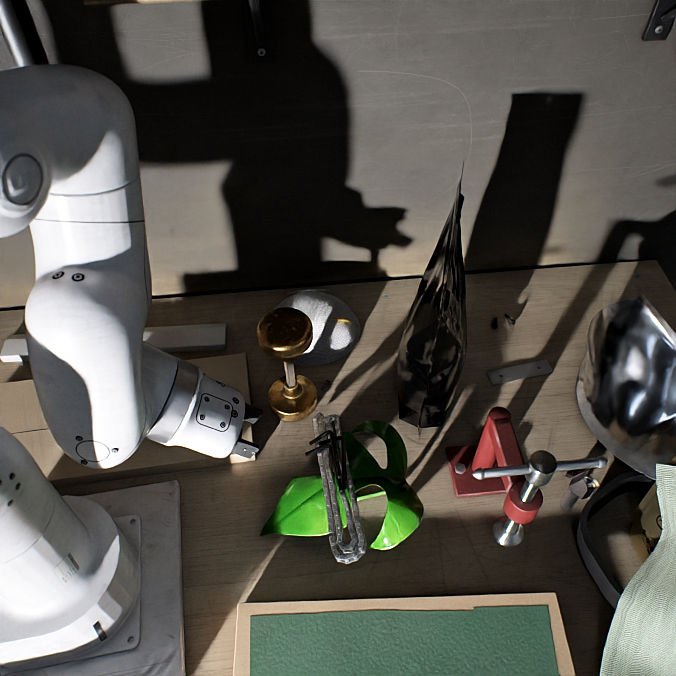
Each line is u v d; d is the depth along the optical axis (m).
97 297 0.431
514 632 0.575
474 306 0.851
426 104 0.684
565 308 0.847
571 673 0.554
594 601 0.610
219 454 0.576
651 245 0.890
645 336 0.693
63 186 0.407
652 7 0.627
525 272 0.890
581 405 0.742
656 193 0.816
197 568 0.633
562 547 0.644
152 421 0.542
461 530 0.656
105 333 0.435
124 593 0.569
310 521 0.631
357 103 0.675
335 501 0.604
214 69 0.631
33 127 0.350
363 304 0.855
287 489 0.669
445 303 0.543
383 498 0.679
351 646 0.569
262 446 0.719
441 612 0.587
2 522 0.417
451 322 0.607
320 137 0.702
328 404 0.754
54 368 0.441
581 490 0.621
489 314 0.842
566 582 0.622
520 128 0.720
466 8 0.609
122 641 0.573
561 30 0.636
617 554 0.639
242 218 0.779
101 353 0.439
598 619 0.600
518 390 0.765
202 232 0.790
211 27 0.599
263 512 0.670
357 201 0.777
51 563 0.487
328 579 0.625
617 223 0.850
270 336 0.637
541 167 0.765
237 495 0.682
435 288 0.598
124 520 0.645
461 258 0.659
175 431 0.551
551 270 0.892
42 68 0.380
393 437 0.687
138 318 0.459
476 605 0.591
